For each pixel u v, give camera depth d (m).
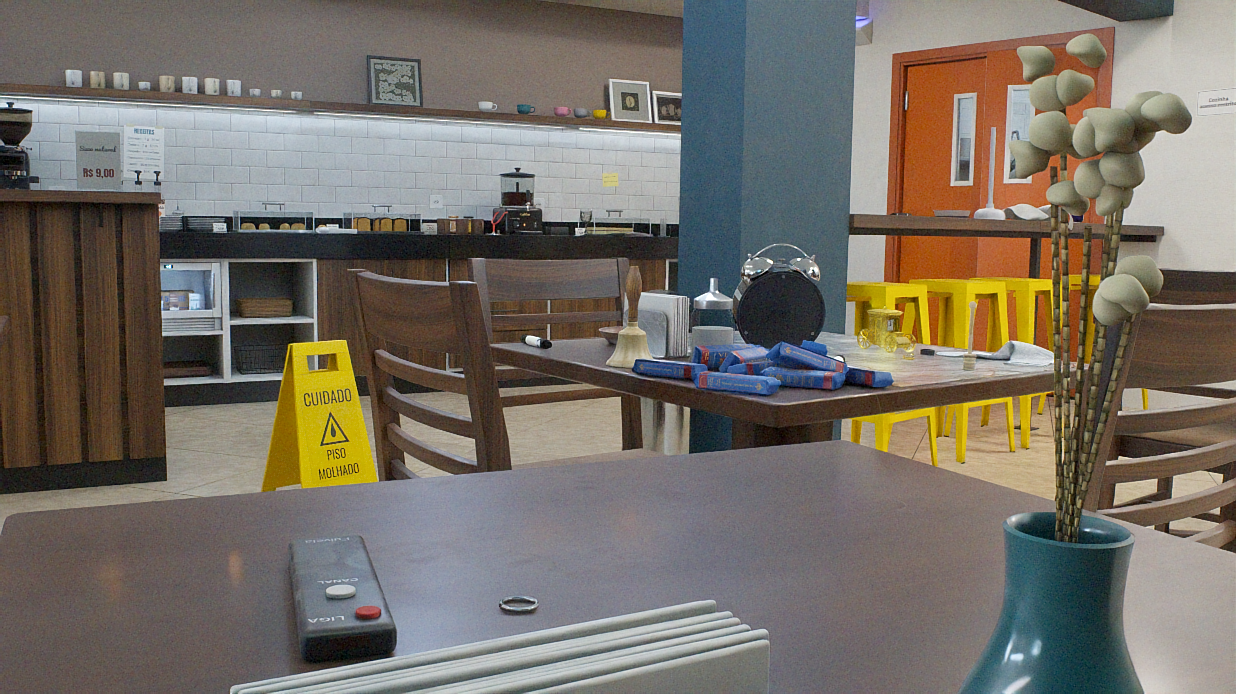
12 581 0.634
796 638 0.571
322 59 6.304
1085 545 0.333
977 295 4.658
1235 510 1.373
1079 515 0.331
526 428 5.164
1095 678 0.335
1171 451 2.768
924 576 0.678
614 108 7.116
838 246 3.962
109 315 3.803
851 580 0.668
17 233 3.639
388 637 0.537
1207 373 1.193
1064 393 0.337
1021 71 6.330
